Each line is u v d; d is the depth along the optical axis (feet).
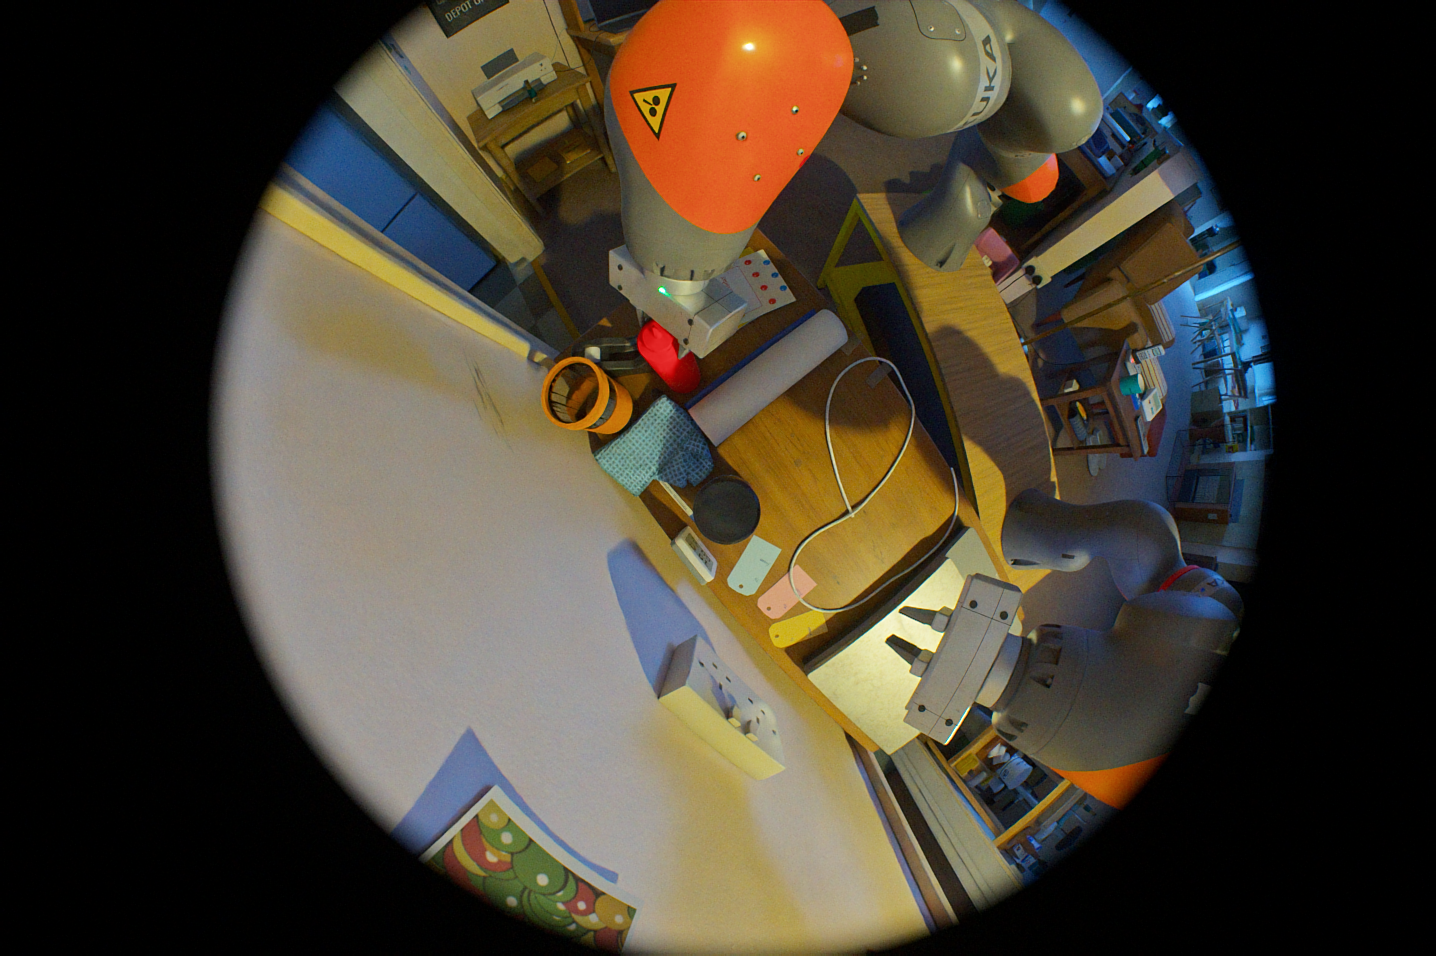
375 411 0.393
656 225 0.540
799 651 1.446
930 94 0.377
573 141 3.928
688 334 0.852
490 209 2.907
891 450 1.562
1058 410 3.483
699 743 0.618
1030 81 0.342
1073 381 3.345
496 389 0.959
